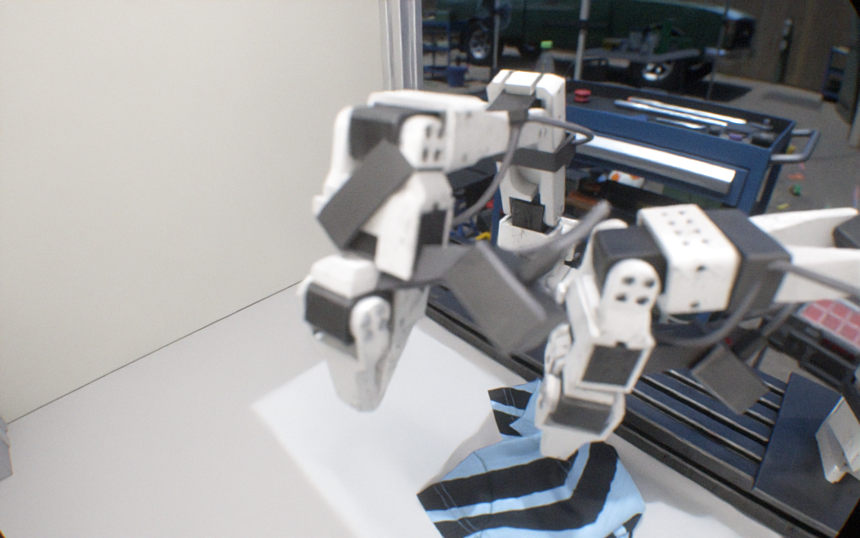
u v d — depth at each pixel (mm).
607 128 1119
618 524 285
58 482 341
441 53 9419
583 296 228
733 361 212
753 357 1475
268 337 511
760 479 286
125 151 397
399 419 407
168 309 487
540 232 403
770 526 291
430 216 192
